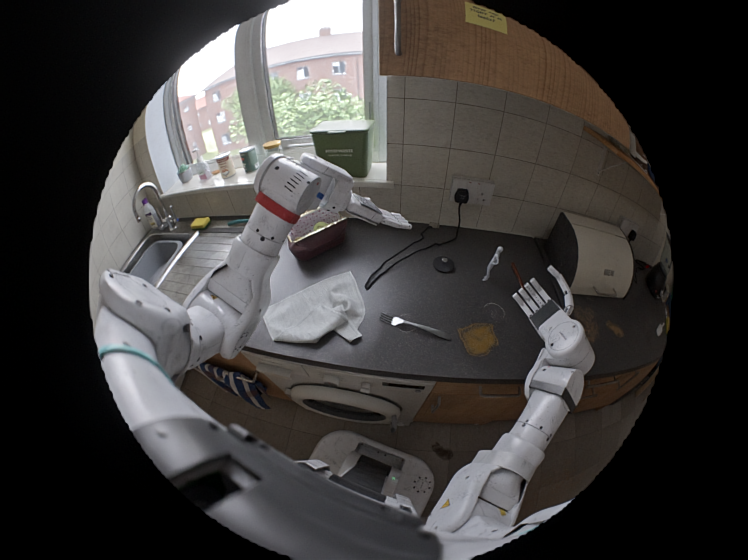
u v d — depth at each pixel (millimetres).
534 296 560
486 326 634
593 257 629
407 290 721
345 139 732
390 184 822
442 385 658
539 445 282
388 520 69
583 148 580
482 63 290
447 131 670
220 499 71
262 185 369
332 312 646
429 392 681
